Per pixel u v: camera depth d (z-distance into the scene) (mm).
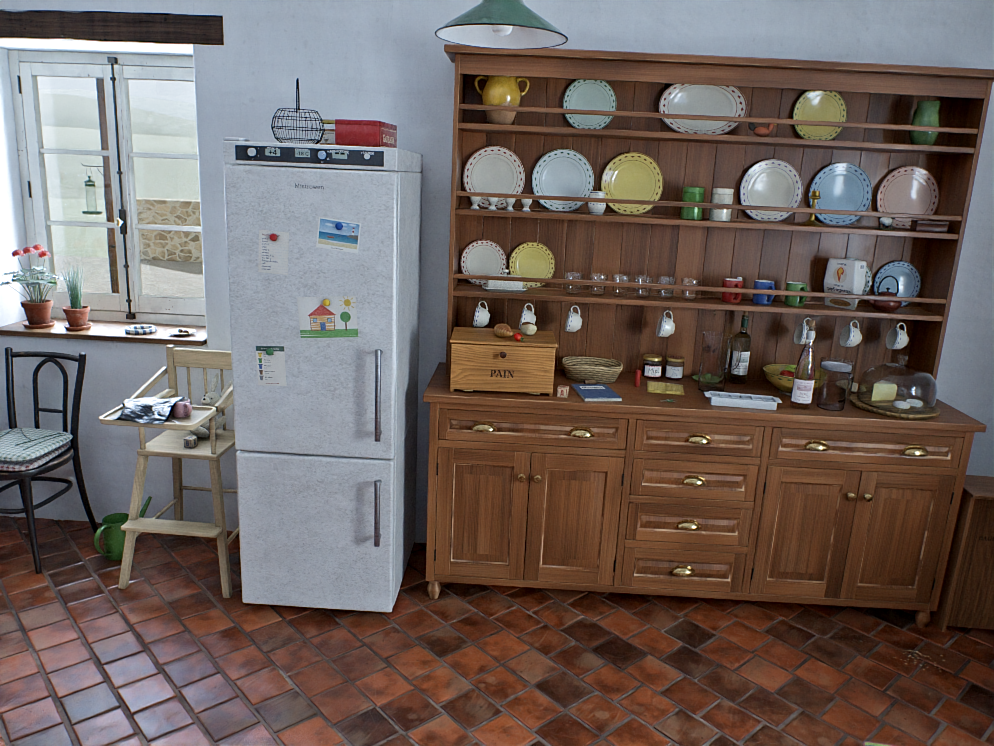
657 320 3365
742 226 3032
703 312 3348
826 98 3098
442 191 3276
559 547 3104
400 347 2872
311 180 2602
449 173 3256
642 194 3217
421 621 3038
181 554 3469
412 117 3205
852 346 3200
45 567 3294
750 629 3084
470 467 3040
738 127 3150
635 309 3357
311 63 3168
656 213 3251
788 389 3132
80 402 3586
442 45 3130
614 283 3109
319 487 2884
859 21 3042
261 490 2897
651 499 3033
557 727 2478
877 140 3140
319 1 3106
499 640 2936
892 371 3378
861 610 3263
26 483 3159
